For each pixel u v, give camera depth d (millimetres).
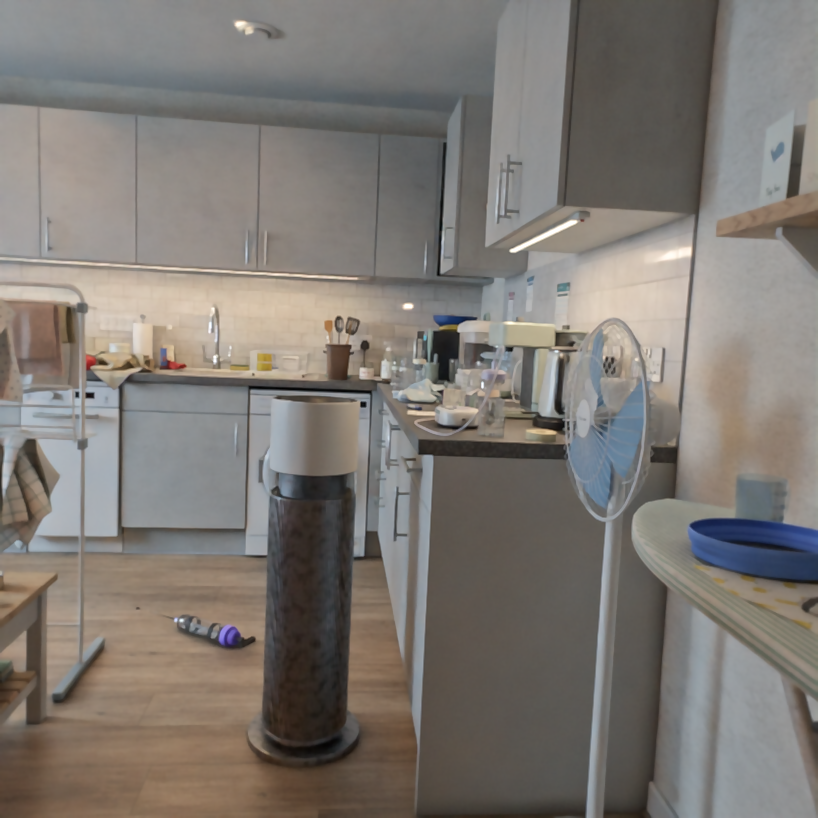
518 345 2152
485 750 1754
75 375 2500
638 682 1773
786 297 1331
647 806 1798
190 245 3704
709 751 1546
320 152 3716
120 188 3646
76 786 1815
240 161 3685
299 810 1755
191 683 2349
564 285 2612
